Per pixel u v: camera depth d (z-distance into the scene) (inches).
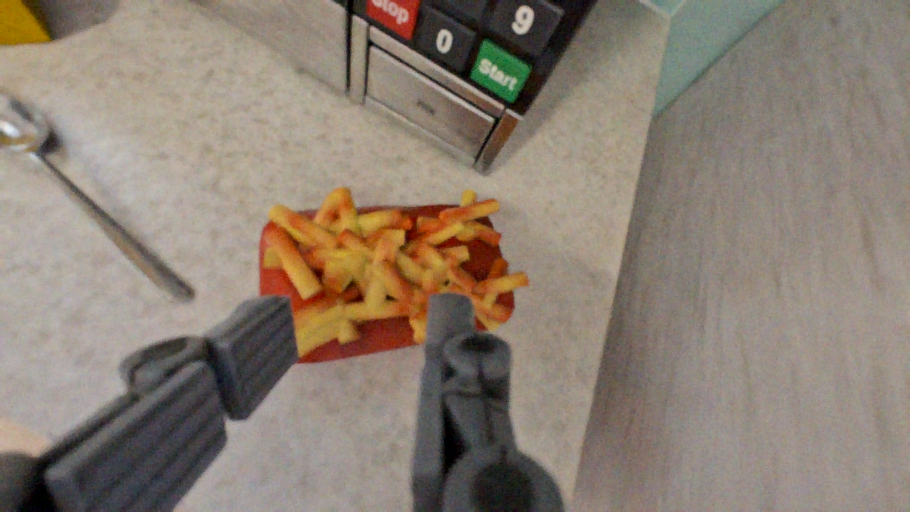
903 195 6.75
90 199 5.68
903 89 7.87
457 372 2.56
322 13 6.61
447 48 6.00
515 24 5.24
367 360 6.24
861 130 8.27
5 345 4.88
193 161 6.85
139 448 2.11
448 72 6.52
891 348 5.73
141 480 2.15
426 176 8.45
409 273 6.09
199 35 8.20
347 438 5.64
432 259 6.24
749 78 13.74
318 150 7.83
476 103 6.75
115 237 5.65
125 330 5.37
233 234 6.48
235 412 3.15
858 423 5.61
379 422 5.88
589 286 8.52
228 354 2.98
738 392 7.60
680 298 10.73
